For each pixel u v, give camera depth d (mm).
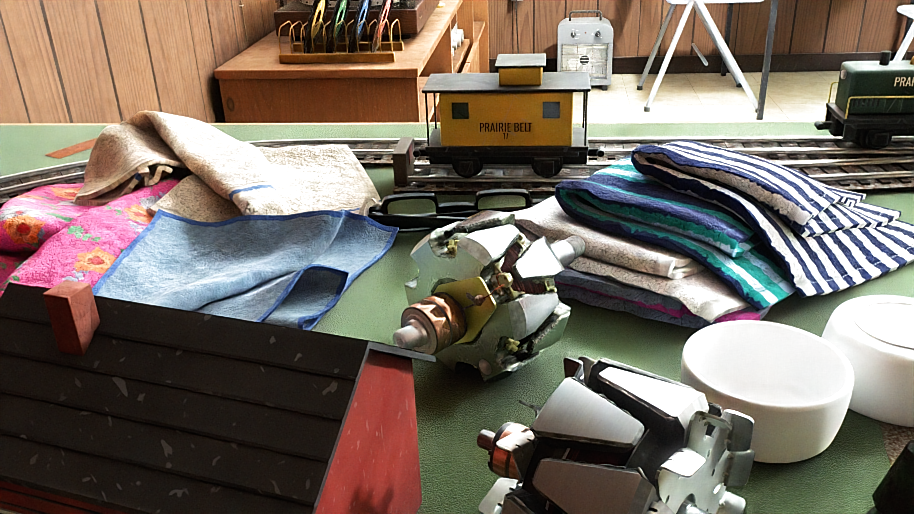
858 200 660
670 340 512
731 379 462
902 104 749
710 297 510
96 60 1405
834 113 776
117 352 320
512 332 435
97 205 683
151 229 635
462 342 466
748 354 460
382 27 1888
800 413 385
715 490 335
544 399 462
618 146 826
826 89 3778
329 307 558
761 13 3988
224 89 1859
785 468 405
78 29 1352
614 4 4039
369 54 1841
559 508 282
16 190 766
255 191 659
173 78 1688
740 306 514
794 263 533
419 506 390
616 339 515
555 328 458
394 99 1828
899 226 627
